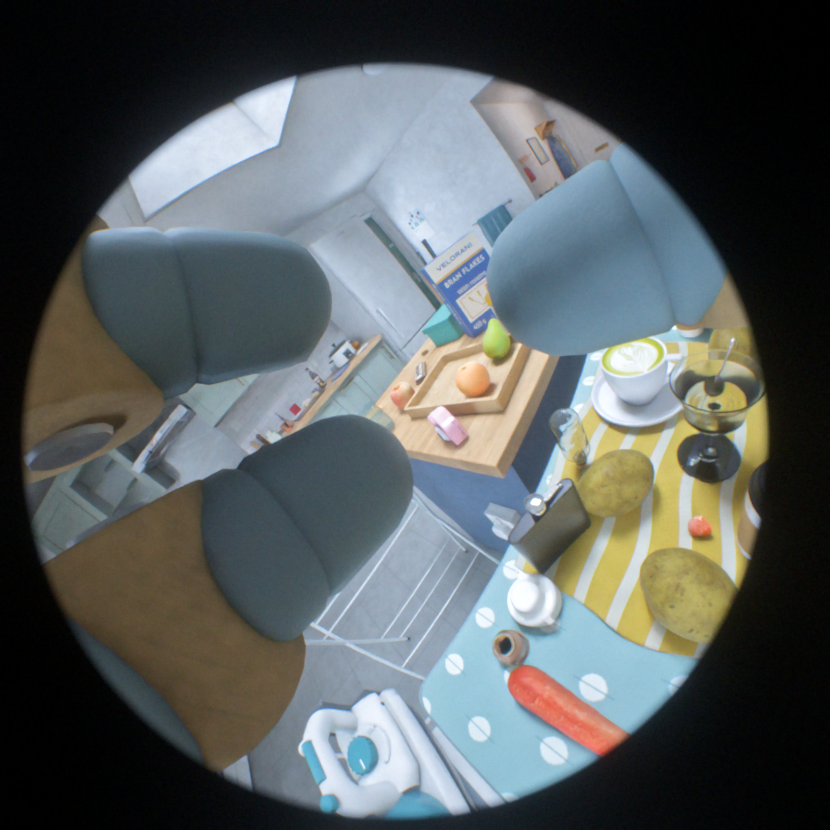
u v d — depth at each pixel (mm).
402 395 748
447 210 2329
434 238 2726
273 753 1048
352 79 815
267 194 1375
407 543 1678
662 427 270
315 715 222
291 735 1098
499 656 224
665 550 166
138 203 654
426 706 251
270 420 2351
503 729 187
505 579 310
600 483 241
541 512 237
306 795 770
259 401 2284
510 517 598
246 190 1174
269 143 965
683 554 148
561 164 2845
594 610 213
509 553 331
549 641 225
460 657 275
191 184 822
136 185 685
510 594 270
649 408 291
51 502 1149
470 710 221
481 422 511
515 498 548
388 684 1063
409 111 1437
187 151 765
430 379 761
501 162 1633
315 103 856
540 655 220
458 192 2091
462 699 235
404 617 1301
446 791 158
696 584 124
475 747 187
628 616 186
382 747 204
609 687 157
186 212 944
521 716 187
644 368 261
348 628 1483
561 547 272
